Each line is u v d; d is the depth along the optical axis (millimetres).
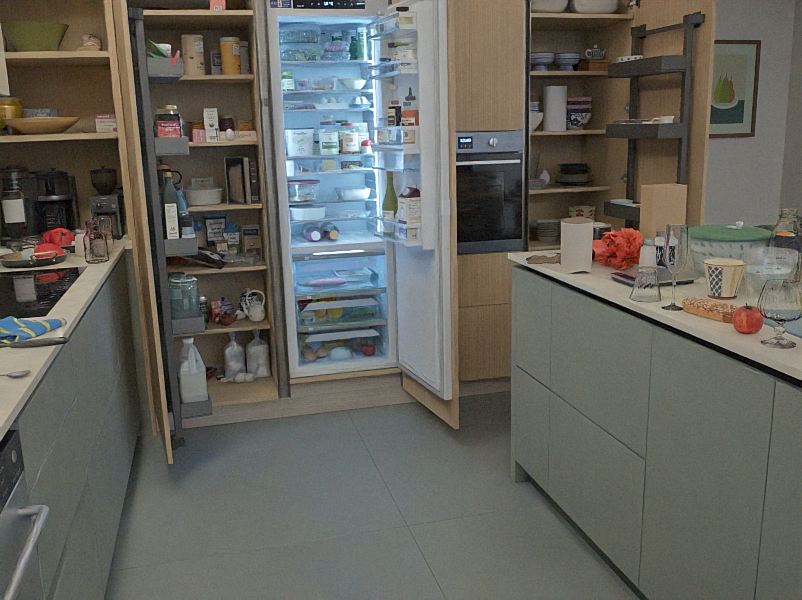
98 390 2391
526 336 2778
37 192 3391
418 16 2958
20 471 1416
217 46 3805
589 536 2413
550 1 3658
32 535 1287
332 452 3354
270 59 3410
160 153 2847
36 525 1320
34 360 1653
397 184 3485
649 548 2065
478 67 3593
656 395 1972
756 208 4873
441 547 2573
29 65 3565
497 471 3126
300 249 3666
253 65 3532
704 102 3303
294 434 3563
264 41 3377
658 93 3621
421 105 3034
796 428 1492
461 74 3579
